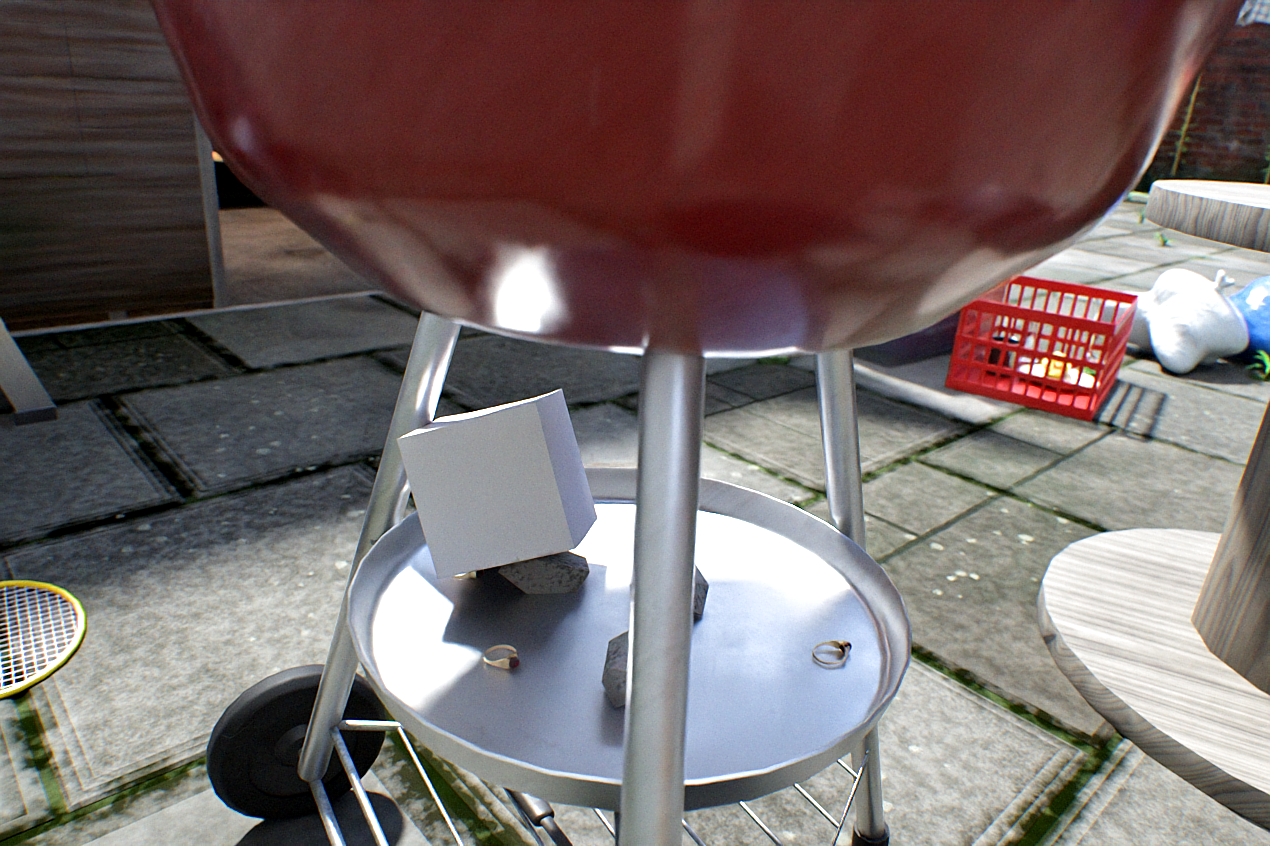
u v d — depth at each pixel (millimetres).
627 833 330
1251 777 873
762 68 211
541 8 206
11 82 1976
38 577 1145
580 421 1813
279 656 1025
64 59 2031
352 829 796
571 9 205
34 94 2013
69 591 1120
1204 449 1891
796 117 219
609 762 409
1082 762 941
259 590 1152
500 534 502
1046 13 216
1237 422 2086
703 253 249
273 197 305
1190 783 914
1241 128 7653
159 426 1649
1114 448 1863
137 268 2285
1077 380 2012
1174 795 897
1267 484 1007
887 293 284
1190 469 1774
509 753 409
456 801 840
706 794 373
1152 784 911
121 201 2210
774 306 281
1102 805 879
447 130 232
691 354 318
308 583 1176
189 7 262
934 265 271
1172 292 2476
